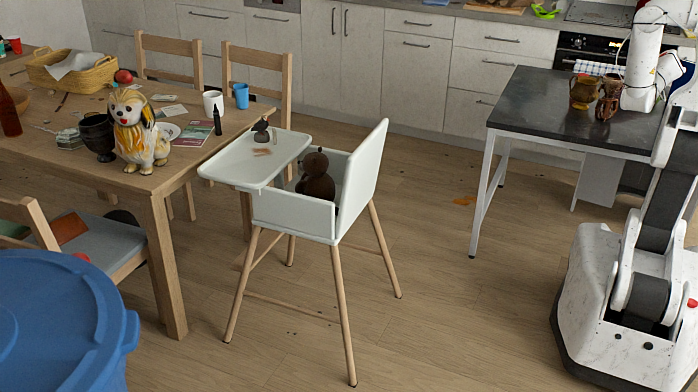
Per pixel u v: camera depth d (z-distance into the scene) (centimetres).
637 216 226.7
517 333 243.1
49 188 335.1
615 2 356.0
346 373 223.5
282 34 397.9
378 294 262.3
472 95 361.4
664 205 215.0
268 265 278.6
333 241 199.0
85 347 119.6
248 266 218.7
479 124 368.8
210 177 201.7
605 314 219.5
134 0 438.0
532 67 304.6
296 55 401.3
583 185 312.7
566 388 219.2
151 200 199.5
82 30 469.1
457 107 369.5
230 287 264.7
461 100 366.1
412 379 221.6
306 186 208.3
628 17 327.9
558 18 325.6
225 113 246.5
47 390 110.3
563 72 298.9
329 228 196.4
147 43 310.7
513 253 290.0
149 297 258.1
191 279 269.0
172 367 224.6
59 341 120.9
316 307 254.4
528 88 278.9
